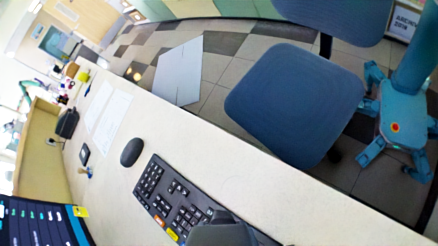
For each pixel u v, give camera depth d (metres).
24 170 0.534
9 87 2.037
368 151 0.610
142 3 1.920
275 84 0.641
